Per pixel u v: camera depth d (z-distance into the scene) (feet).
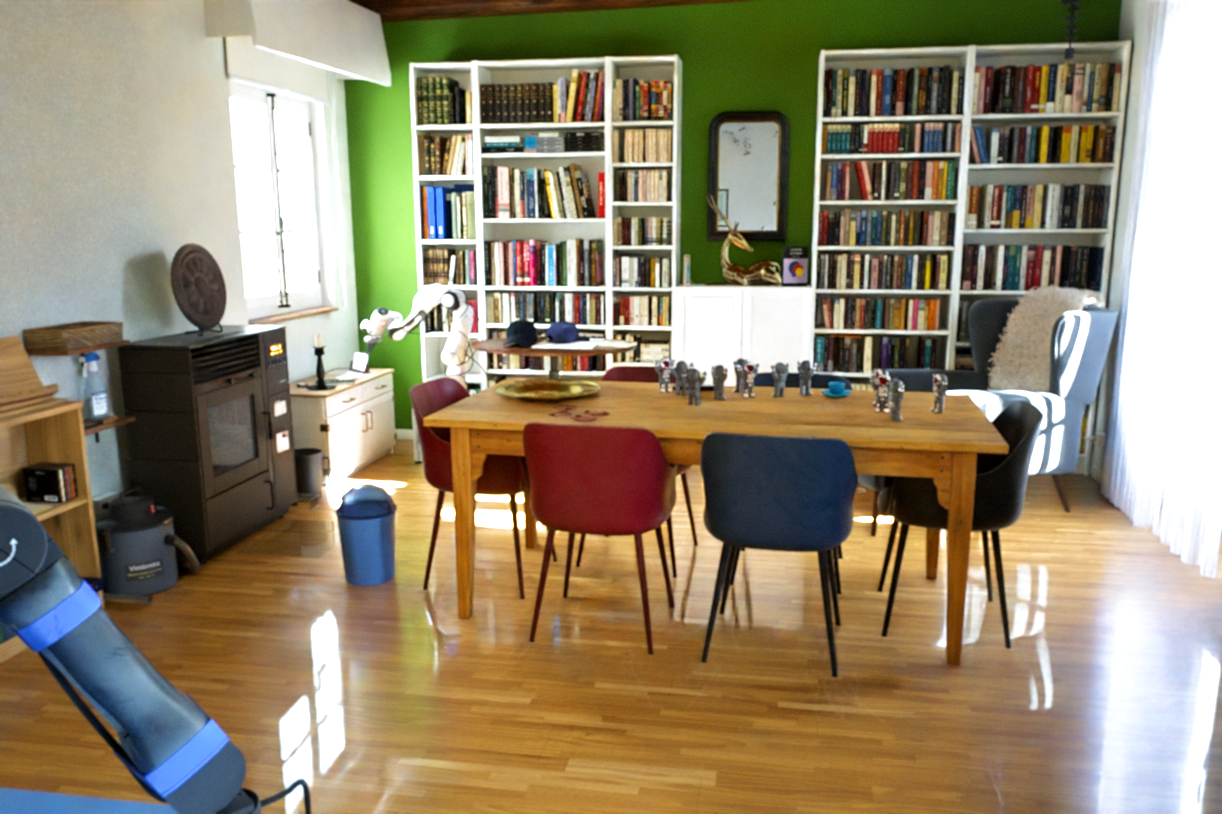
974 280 17.680
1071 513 15.614
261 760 8.480
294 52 15.792
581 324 19.083
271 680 9.964
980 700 9.516
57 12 11.899
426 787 8.069
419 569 13.150
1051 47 16.680
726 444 9.651
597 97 18.162
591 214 18.861
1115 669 10.169
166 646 10.771
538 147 18.490
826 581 9.976
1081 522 15.145
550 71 18.973
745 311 18.319
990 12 17.495
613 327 18.894
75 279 12.345
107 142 12.854
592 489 10.203
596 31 18.710
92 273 12.648
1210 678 9.964
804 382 12.338
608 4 18.320
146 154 13.653
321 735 8.892
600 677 10.015
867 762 8.428
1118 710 9.316
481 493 11.926
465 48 19.193
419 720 9.156
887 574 12.926
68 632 2.272
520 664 10.314
